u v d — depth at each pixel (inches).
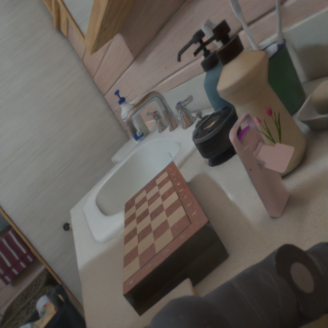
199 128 20.13
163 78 39.36
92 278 19.64
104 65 58.88
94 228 26.31
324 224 9.85
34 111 69.31
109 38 40.90
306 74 19.16
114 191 39.75
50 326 54.83
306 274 2.79
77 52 71.64
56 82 70.90
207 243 11.58
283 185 11.86
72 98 72.59
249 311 2.33
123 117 43.74
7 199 68.06
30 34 68.07
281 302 2.48
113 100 69.58
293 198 11.88
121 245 20.45
